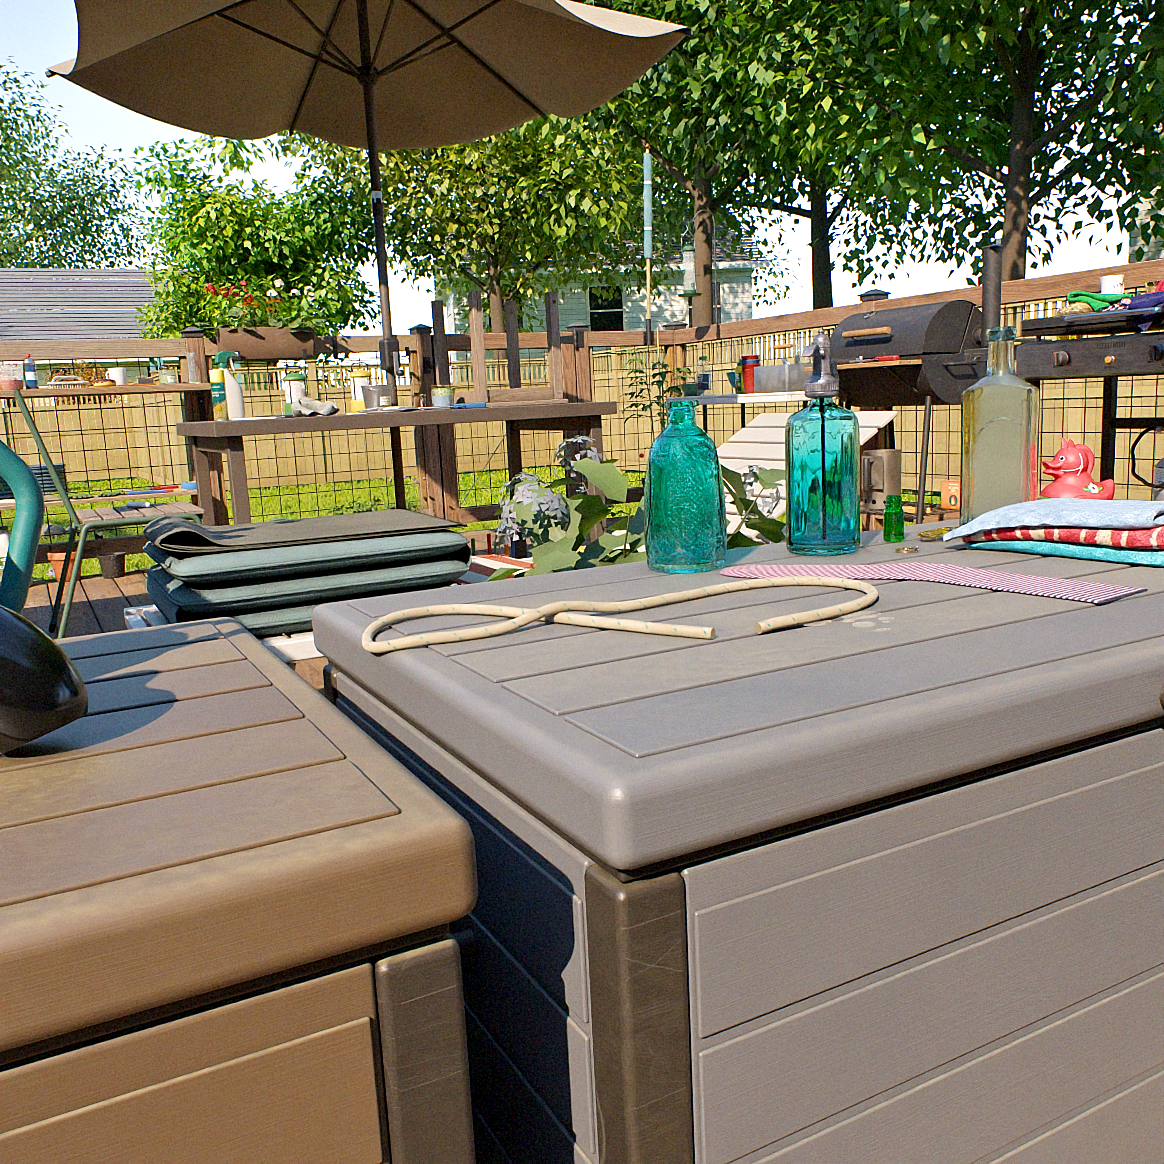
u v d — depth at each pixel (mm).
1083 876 674
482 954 689
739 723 552
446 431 6115
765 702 587
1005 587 865
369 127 3909
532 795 562
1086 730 638
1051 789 652
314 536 2042
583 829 511
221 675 710
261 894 410
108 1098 407
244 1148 432
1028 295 4404
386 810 457
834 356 4620
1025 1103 676
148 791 495
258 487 16528
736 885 542
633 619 823
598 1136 561
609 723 563
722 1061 549
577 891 552
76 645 829
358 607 931
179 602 1911
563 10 3288
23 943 373
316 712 620
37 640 553
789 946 561
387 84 4479
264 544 1989
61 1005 380
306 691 668
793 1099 577
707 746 527
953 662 651
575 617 804
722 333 6302
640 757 514
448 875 446
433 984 463
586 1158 582
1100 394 9154
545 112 4853
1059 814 654
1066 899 673
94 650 808
